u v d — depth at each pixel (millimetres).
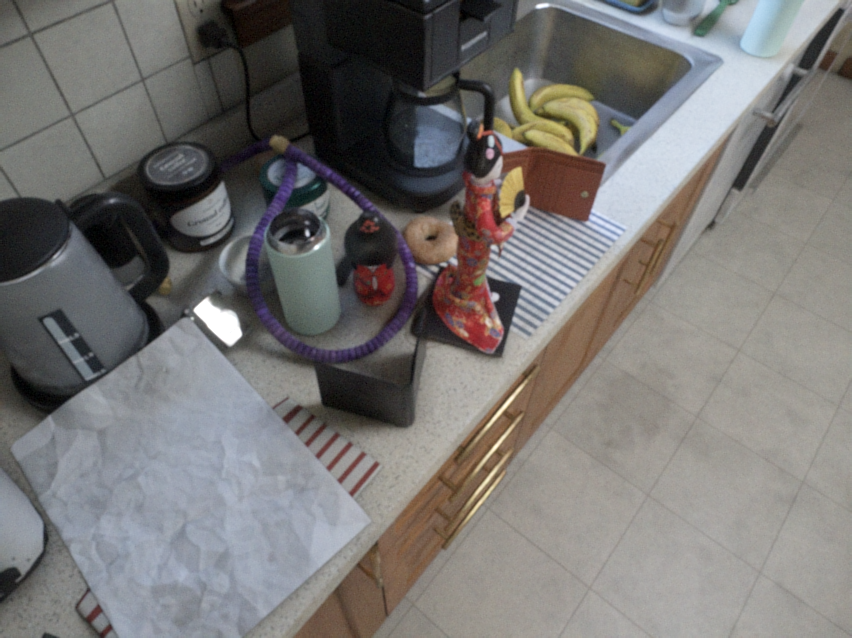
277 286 749
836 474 1657
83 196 784
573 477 1643
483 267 733
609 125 1368
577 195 901
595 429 1729
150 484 677
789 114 1831
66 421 709
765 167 2129
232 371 761
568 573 1494
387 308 832
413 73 741
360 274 789
